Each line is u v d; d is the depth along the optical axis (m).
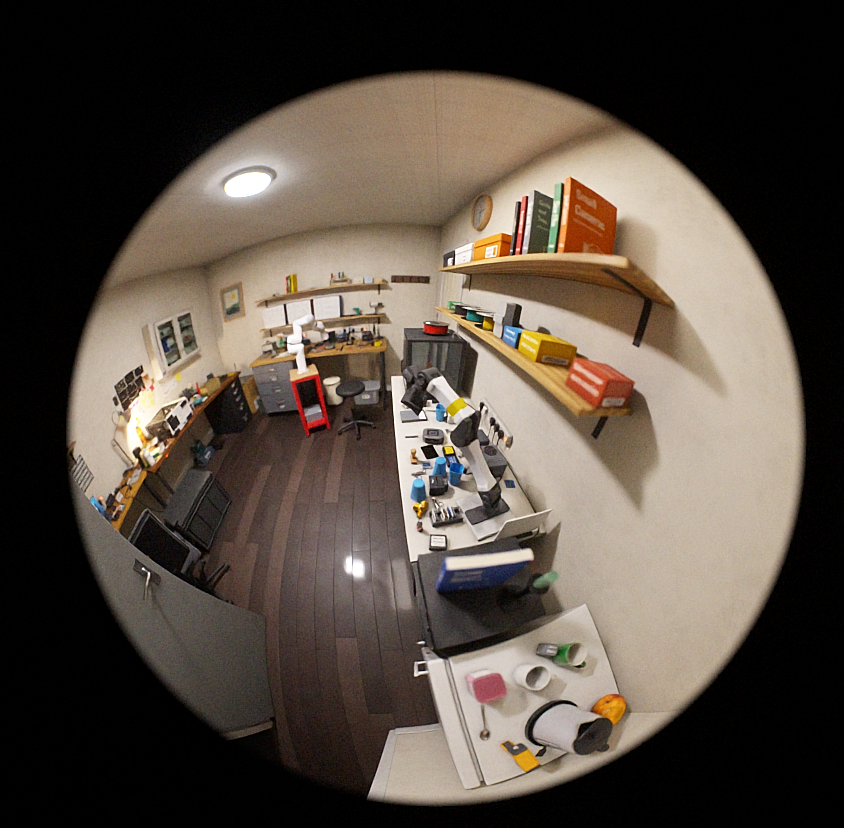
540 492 0.907
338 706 0.521
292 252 1.717
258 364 2.039
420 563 0.600
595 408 0.406
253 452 2.046
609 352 0.497
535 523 0.792
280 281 1.914
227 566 1.016
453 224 1.557
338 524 1.579
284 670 0.613
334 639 0.896
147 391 0.880
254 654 0.555
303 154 0.285
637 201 0.170
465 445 0.778
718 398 0.191
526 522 0.757
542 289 0.725
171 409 1.133
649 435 0.398
